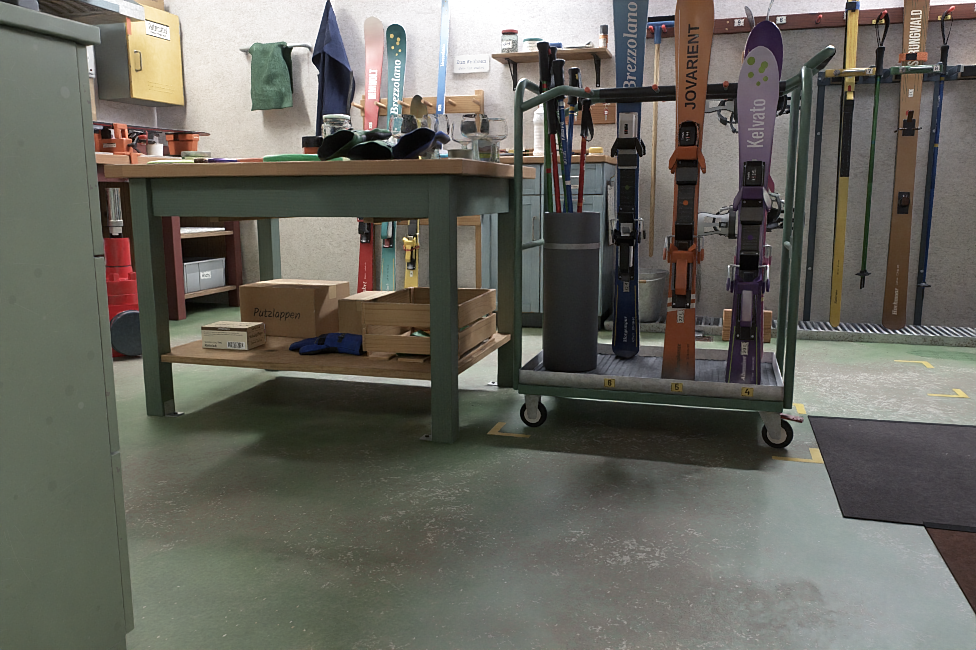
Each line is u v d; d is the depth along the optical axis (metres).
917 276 3.783
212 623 1.260
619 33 2.297
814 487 1.830
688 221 2.130
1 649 0.902
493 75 4.229
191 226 4.839
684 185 2.134
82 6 3.903
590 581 1.391
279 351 2.457
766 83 2.059
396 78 4.327
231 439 2.206
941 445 2.116
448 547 1.527
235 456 2.062
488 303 2.527
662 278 3.881
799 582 1.385
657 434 2.236
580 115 4.111
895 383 2.819
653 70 3.987
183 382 2.877
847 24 3.594
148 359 2.412
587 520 1.650
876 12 3.634
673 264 2.114
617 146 2.337
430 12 4.274
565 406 2.533
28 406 0.922
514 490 1.819
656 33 3.858
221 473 1.937
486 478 1.896
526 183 3.867
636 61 2.304
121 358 3.304
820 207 3.862
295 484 1.862
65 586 0.988
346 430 2.285
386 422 2.364
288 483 1.868
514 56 3.974
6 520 0.901
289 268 4.778
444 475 1.917
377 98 4.356
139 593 1.356
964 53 3.585
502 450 2.102
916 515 1.659
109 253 3.342
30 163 0.910
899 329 3.691
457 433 2.198
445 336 2.113
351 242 4.630
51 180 0.939
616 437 2.210
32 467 0.932
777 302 3.990
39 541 0.946
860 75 3.557
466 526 1.623
